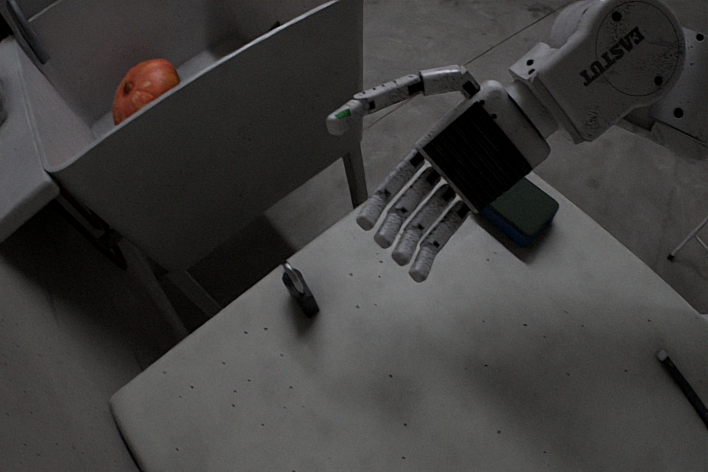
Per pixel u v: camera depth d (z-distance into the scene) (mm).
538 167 1452
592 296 452
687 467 344
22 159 460
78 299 610
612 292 451
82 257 763
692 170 1391
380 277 490
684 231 1270
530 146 321
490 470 376
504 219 481
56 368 412
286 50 554
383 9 2027
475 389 418
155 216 603
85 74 857
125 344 684
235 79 532
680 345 409
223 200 688
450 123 323
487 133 319
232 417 425
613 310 441
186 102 505
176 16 919
